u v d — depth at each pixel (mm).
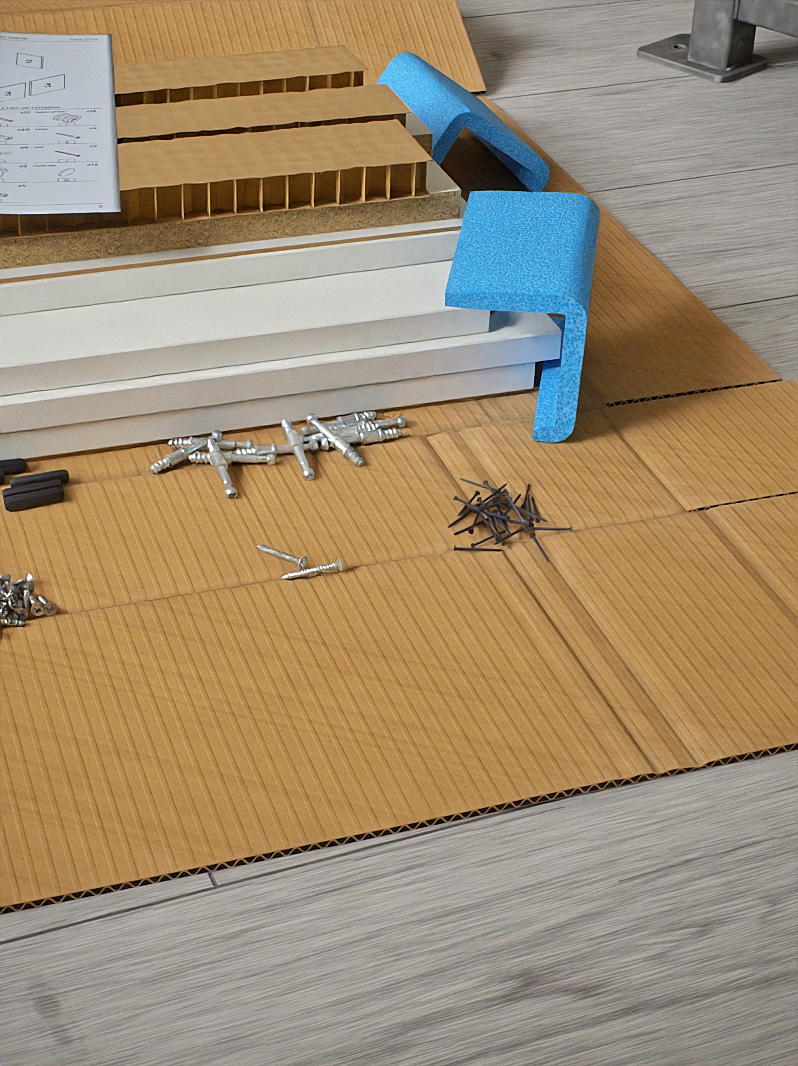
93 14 1463
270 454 1012
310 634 889
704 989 714
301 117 1121
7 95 1135
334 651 878
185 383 1012
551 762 815
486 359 1067
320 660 872
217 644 880
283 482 1001
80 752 811
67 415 999
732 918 747
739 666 877
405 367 1052
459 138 1422
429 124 1304
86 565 930
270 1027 692
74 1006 697
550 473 1017
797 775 821
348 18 1512
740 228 1311
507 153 1310
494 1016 700
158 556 938
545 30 1658
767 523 982
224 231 1058
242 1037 688
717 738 833
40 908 739
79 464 1010
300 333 1028
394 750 819
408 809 788
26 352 993
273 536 957
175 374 1016
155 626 890
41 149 1066
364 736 826
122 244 1042
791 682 868
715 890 759
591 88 1538
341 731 829
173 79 1168
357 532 963
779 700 857
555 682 863
